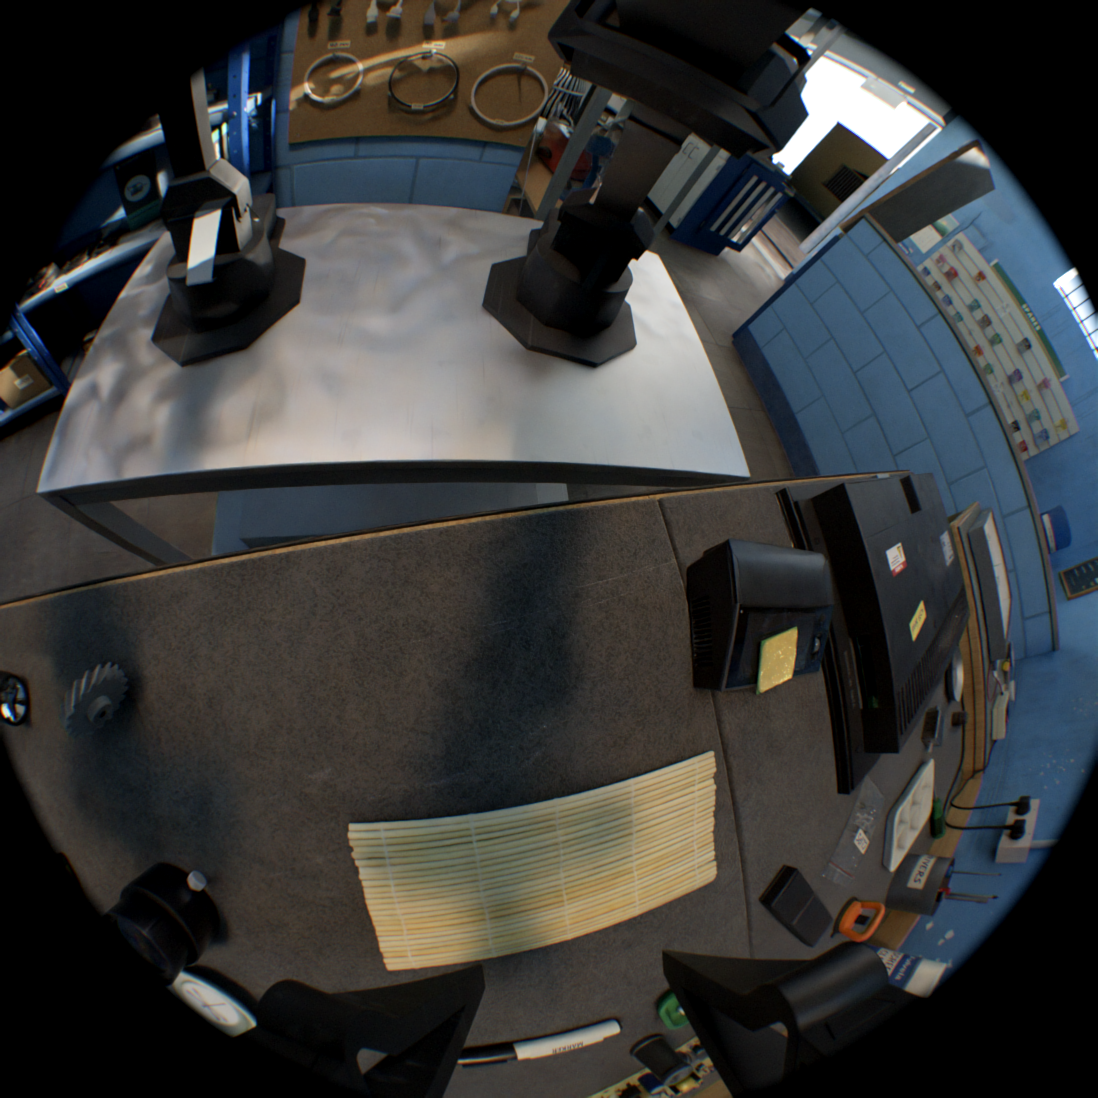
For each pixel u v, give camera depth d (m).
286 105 0.412
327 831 0.160
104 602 0.136
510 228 0.494
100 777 0.098
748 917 0.223
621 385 0.455
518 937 0.162
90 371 0.210
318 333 0.338
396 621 0.213
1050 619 0.569
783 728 0.287
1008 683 0.561
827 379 1.432
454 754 0.202
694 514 0.313
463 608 0.229
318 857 0.151
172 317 0.264
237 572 0.184
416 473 0.366
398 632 0.212
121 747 0.116
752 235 2.065
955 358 0.834
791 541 0.351
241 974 0.086
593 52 0.065
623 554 0.278
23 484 0.460
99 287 0.501
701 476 0.470
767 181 1.563
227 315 0.280
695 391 0.504
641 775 0.227
